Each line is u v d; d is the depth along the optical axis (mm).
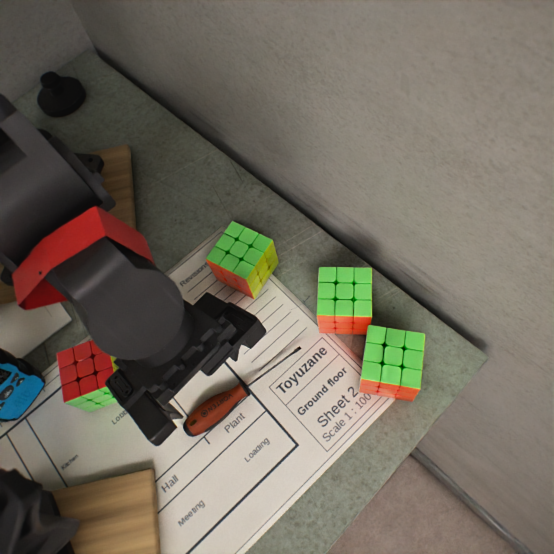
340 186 523
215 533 467
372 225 533
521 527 1013
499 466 821
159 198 651
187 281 591
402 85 343
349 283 504
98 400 510
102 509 475
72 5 760
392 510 1237
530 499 824
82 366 498
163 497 487
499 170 332
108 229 290
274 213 619
